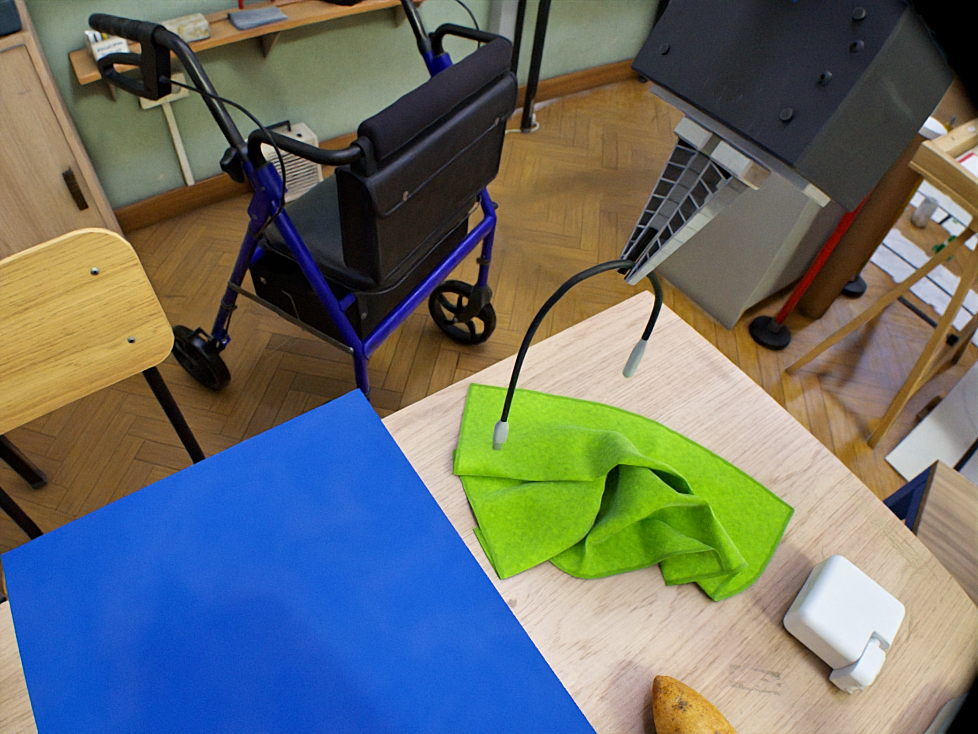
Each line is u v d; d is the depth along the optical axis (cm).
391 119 71.2
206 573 35.9
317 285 90.2
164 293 170.8
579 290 170.1
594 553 43.9
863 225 136.6
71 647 32.8
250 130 187.9
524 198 199.0
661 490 42.9
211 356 133.3
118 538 37.3
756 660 39.0
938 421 134.3
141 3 142.6
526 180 205.9
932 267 104.9
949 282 174.7
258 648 33.1
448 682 31.9
